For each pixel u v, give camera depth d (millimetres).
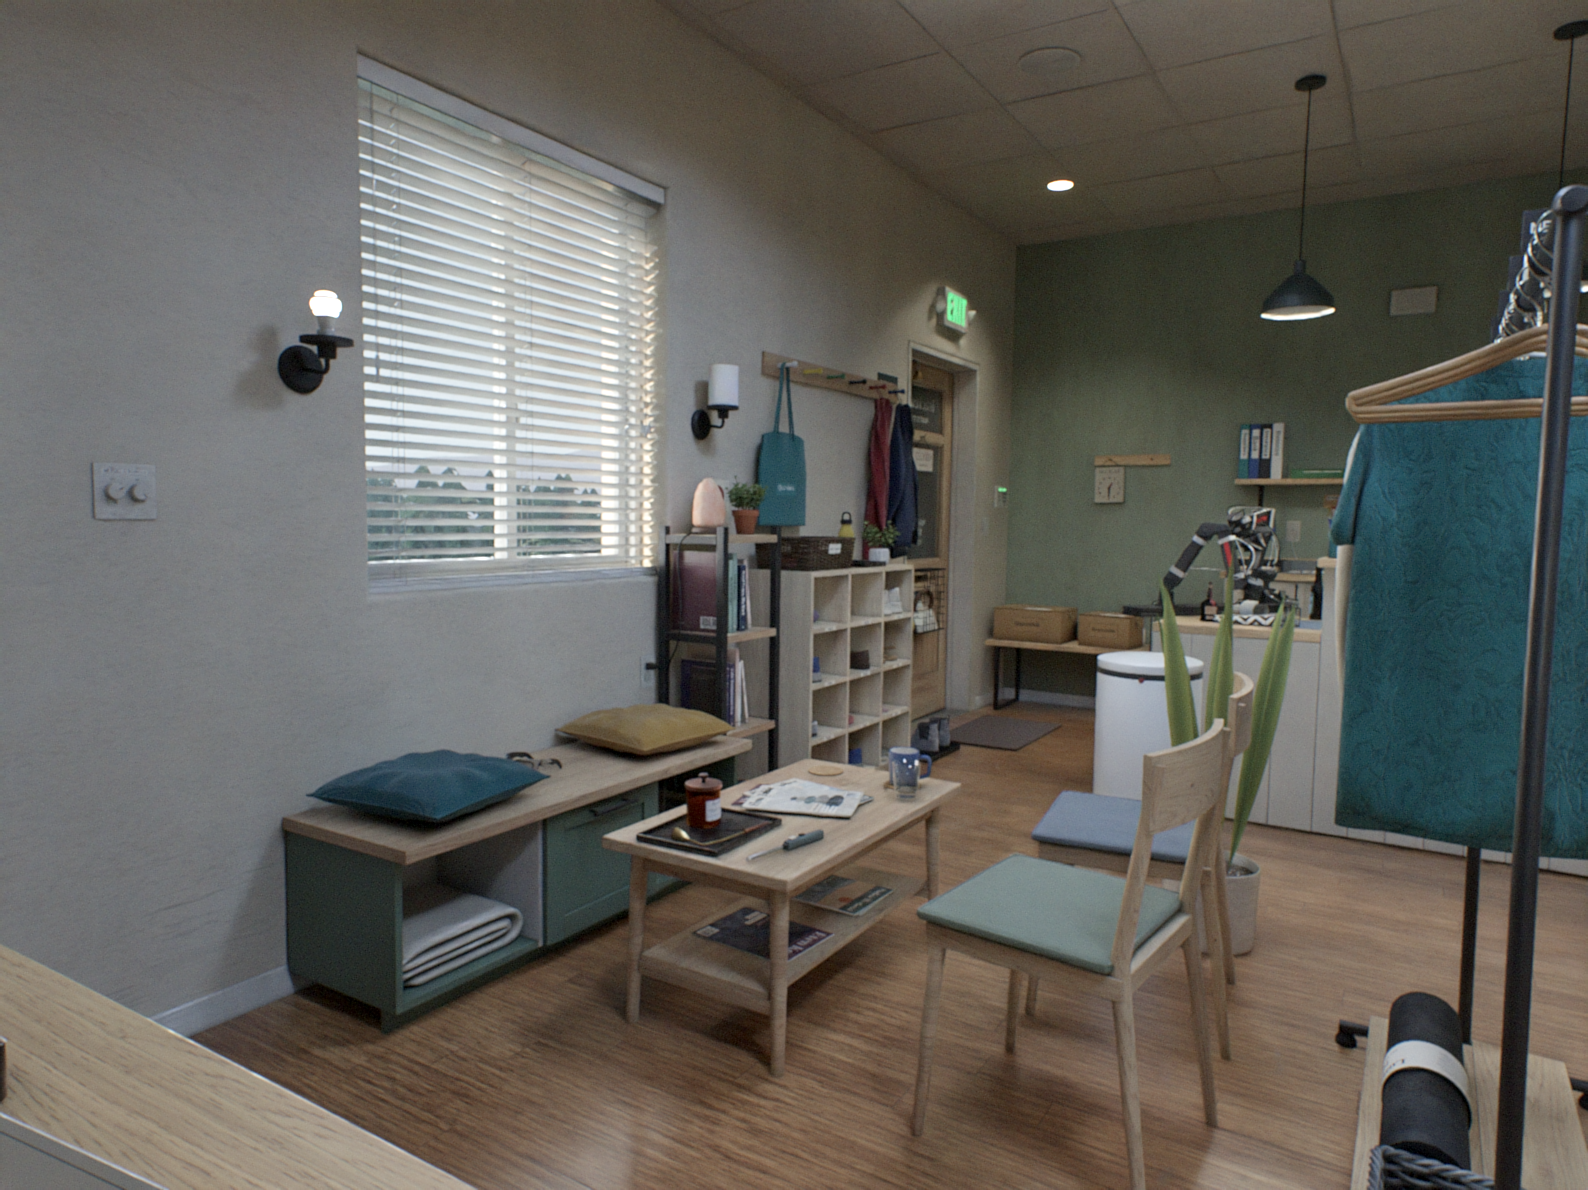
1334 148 4700
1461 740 1493
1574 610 1423
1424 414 1331
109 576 2094
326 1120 455
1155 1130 1965
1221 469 5839
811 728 3856
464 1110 1997
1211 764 1787
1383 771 1553
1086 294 6188
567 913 2664
